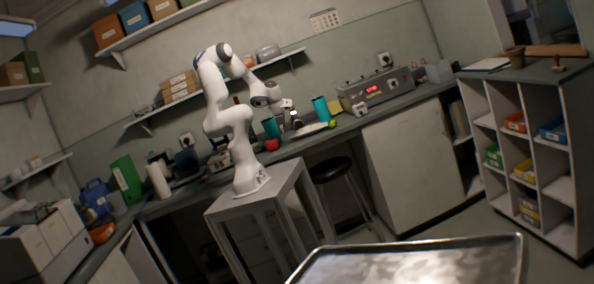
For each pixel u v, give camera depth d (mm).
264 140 2764
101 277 1545
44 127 2448
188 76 2459
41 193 2139
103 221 2116
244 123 1736
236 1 2583
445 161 2328
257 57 2671
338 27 2691
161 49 2585
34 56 2207
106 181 2704
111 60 2553
